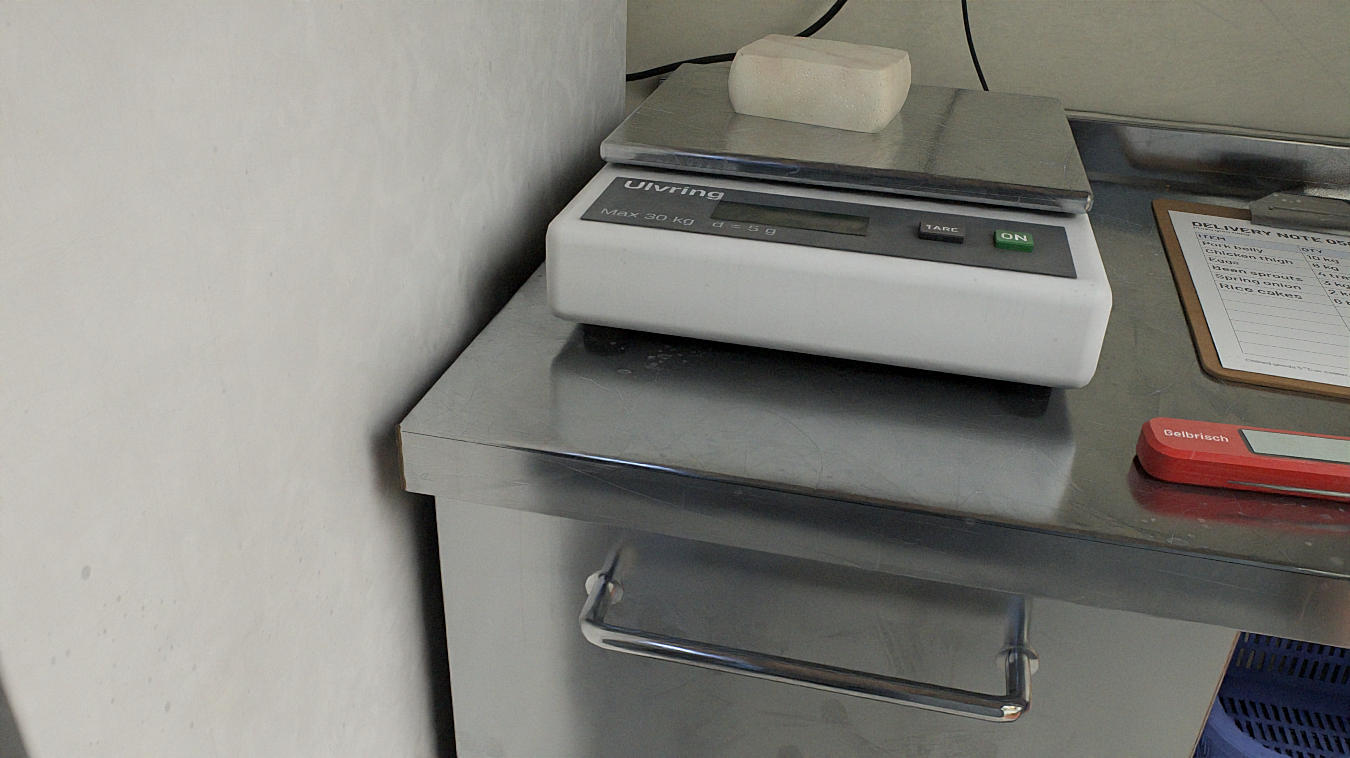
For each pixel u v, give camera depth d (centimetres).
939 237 57.8
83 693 36.7
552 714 65.1
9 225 30.8
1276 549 47.4
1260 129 90.0
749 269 57.0
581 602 60.4
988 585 50.3
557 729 65.7
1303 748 86.4
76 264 33.7
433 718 70.4
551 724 65.6
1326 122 88.7
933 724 58.9
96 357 35.1
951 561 50.1
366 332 53.6
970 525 49.0
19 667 33.6
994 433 55.2
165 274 38.0
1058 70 91.6
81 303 34.1
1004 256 56.4
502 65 66.2
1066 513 49.3
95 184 34.0
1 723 34.4
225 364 42.3
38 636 34.2
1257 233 81.7
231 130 40.5
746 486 50.8
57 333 33.3
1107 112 92.3
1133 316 68.5
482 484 54.2
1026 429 55.7
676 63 96.1
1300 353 63.8
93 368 35.1
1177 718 55.2
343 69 47.8
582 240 58.5
